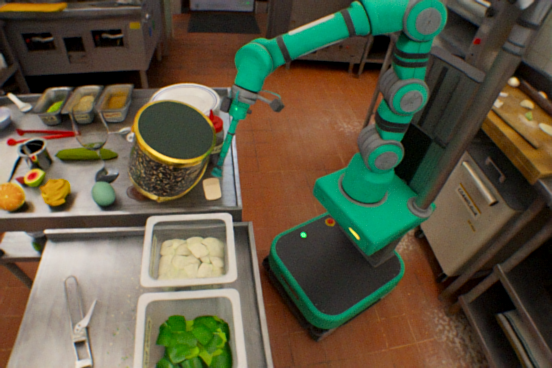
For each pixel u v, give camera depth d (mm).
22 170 813
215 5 4392
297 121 2626
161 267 615
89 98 1034
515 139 1110
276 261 1399
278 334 1419
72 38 2202
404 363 1368
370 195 988
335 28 638
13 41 1971
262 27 4151
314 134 2527
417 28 626
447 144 931
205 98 1056
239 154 2254
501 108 1285
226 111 752
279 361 1330
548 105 1327
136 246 693
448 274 1592
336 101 2939
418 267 1760
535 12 552
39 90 2582
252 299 644
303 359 1347
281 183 2103
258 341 584
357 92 3123
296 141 2434
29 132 911
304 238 1497
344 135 2568
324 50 3127
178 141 688
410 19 616
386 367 1350
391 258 1470
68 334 534
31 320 537
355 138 2558
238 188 828
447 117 897
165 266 614
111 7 1950
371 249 941
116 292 610
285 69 3291
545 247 1657
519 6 534
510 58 623
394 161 902
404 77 735
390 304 1581
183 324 548
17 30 1921
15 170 809
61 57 2139
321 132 2558
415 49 680
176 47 3427
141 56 2281
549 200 962
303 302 1290
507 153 1118
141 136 647
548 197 966
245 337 586
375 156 888
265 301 1526
